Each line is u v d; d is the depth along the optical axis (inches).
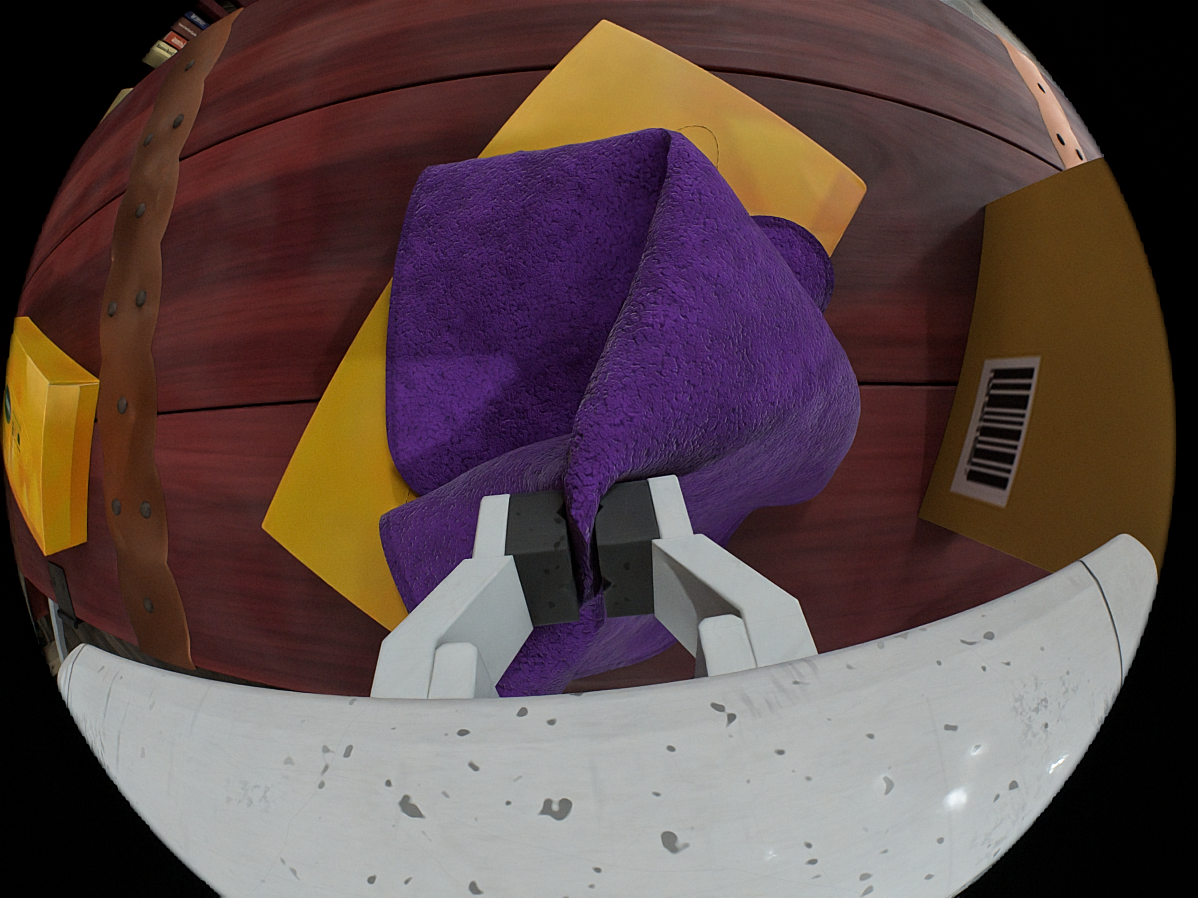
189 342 7.81
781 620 2.58
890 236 7.56
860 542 7.93
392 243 7.67
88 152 7.38
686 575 3.04
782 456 5.20
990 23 24.69
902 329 7.67
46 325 7.80
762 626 2.57
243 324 7.78
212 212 7.63
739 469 4.88
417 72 7.43
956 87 7.23
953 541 7.92
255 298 7.75
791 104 7.41
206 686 2.08
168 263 7.70
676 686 2.08
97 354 7.85
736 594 2.77
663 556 3.19
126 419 7.88
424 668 2.55
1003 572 7.95
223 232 7.66
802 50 7.30
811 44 7.28
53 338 7.83
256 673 8.26
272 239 7.67
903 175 7.46
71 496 7.39
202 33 7.14
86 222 7.60
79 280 7.72
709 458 4.29
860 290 7.64
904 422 7.78
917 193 7.48
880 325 7.67
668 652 8.09
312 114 7.49
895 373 7.73
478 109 7.49
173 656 8.25
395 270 5.62
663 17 7.30
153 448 7.96
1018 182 7.37
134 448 7.92
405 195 7.61
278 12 7.24
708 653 2.48
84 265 7.69
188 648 8.25
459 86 7.46
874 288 7.63
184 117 7.39
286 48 7.35
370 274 7.71
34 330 7.40
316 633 8.16
